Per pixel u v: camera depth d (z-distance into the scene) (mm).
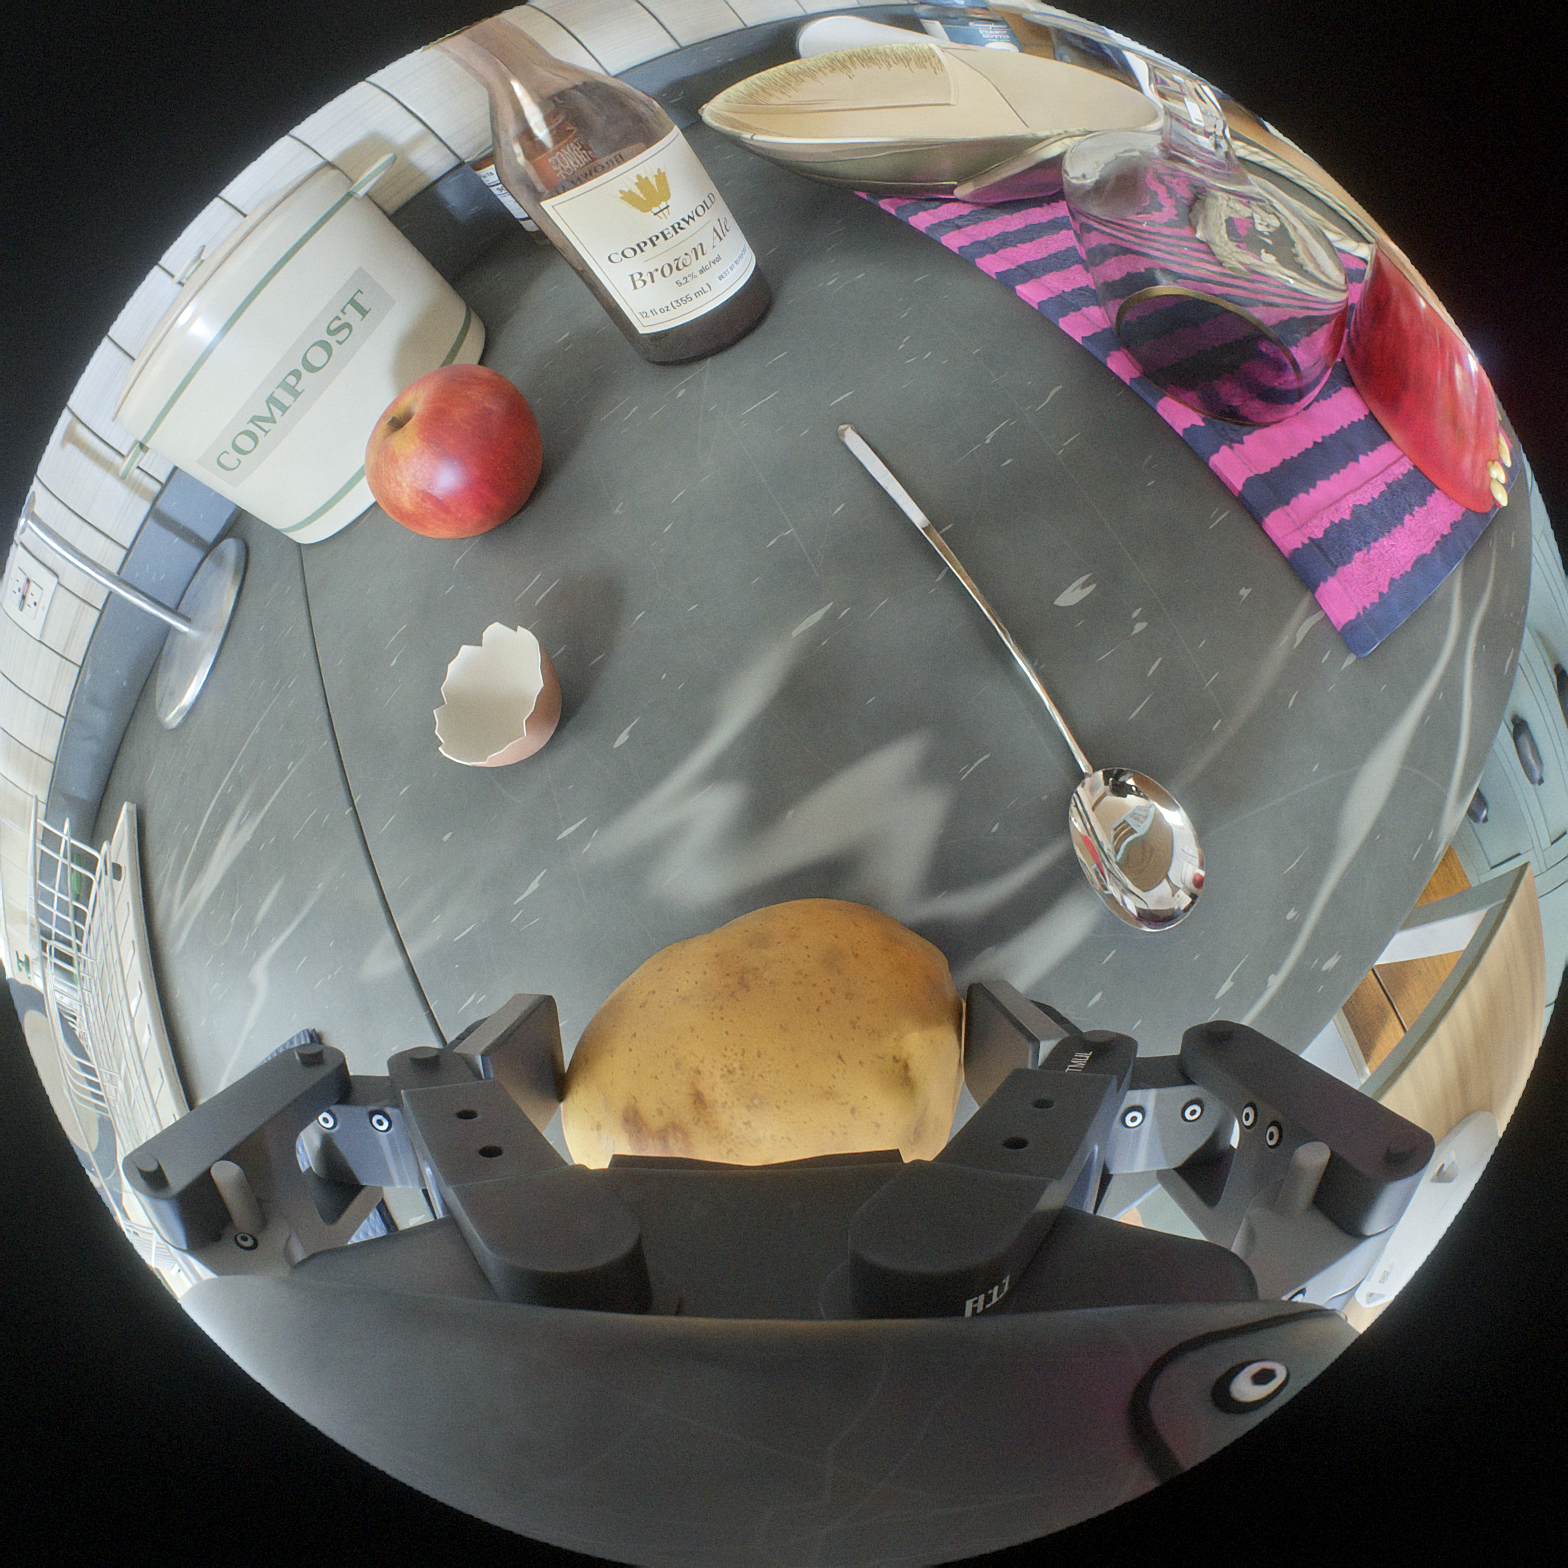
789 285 252
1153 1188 133
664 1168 68
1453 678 130
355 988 228
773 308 250
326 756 267
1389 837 132
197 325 148
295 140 147
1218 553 168
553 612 238
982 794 175
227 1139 50
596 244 187
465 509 226
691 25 260
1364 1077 627
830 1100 105
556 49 234
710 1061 109
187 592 392
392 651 266
